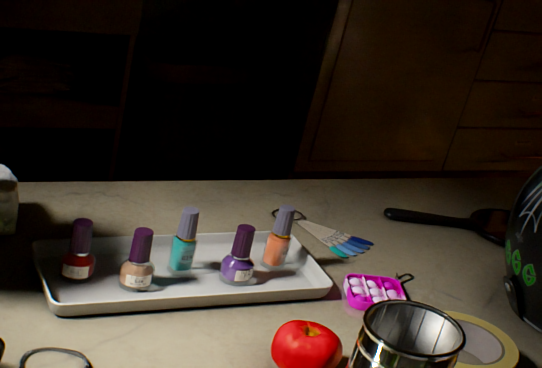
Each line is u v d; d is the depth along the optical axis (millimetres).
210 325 913
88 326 874
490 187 1392
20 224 1030
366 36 2726
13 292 904
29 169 2724
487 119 3091
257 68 3127
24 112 2560
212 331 904
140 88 2765
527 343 992
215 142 2889
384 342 702
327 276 1007
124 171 2896
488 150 3171
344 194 1269
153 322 900
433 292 1058
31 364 807
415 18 2758
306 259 1046
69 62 2625
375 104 2877
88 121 2650
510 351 905
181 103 2761
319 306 984
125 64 2598
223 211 1152
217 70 2743
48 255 972
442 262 1133
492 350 927
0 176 998
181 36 2988
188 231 959
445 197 1324
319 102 2792
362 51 2750
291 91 2896
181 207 1141
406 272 1091
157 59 2995
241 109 2872
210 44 3039
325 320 961
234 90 2813
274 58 3005
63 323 872
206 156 2907
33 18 2407
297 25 2854
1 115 2539
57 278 935
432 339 773
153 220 1096
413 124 2980
